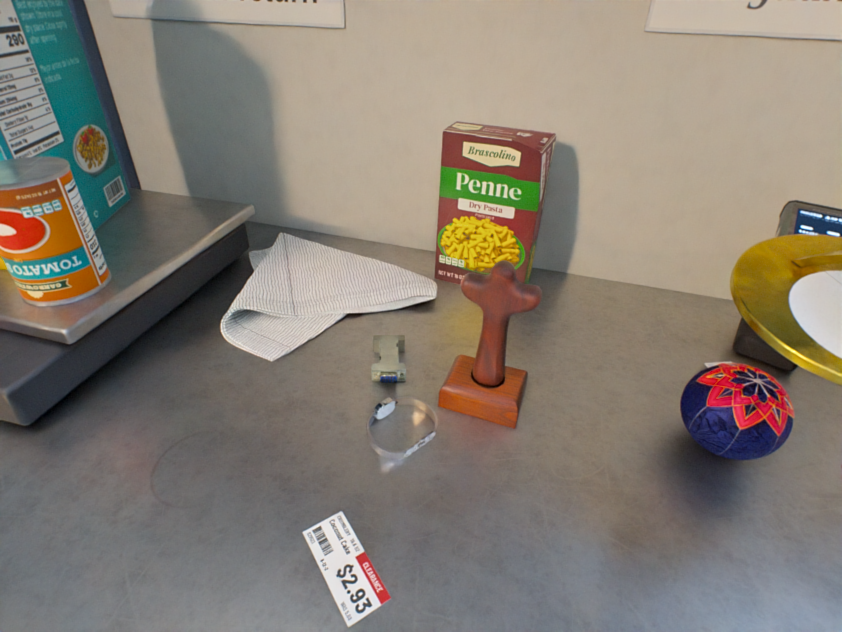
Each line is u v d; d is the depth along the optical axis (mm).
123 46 667
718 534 337
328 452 388
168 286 519
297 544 323
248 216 628
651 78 502
